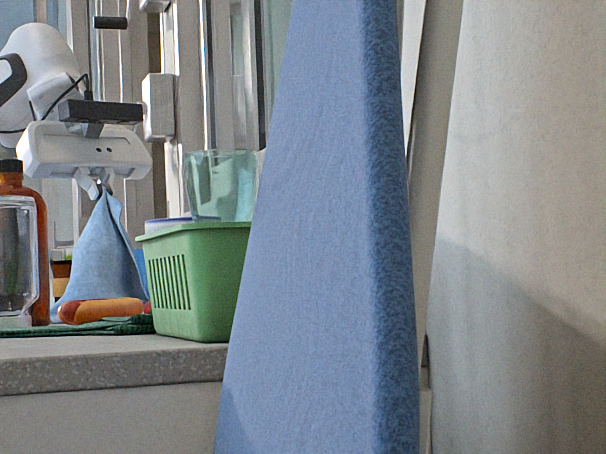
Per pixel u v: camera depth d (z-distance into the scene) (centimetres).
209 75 177.6
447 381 79.2
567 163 62.4
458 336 77.2
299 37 64.8
